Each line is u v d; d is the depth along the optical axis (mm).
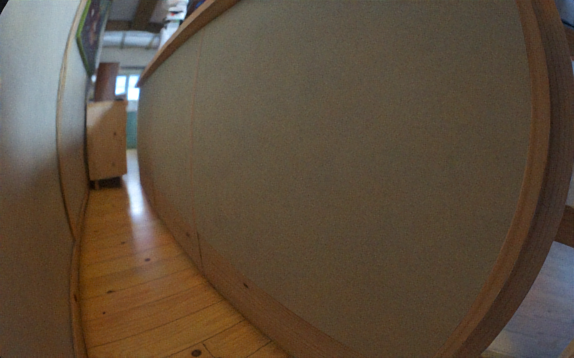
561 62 84
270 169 396
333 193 314
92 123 1233
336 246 323
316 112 311
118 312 455
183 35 576
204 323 541
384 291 275
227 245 559
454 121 189
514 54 114
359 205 289
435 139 208
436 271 222
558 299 334
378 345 288
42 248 258
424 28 182
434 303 223
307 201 349
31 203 237
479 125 169
